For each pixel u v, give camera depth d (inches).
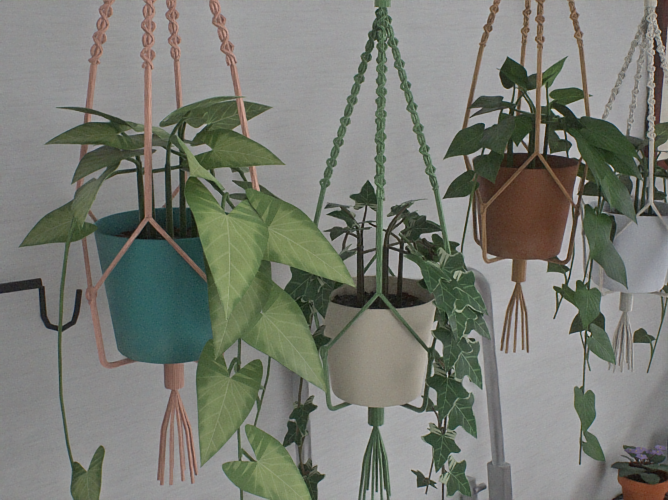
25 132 39.42
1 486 41.55
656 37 50.49
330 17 49.42
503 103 43.42
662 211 54.03
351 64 50.99
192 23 43.89
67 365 42.68
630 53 50.71
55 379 42.39
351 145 52.05
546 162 42.61
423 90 55.13
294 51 48.21
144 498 46.87
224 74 45.59
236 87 31.22
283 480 31.56
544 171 43.15
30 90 39.24
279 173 48.97
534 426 69.43
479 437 65.03
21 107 39.11
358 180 52.89
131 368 45.00
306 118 49.54
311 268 29.78
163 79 43.38
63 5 39.55
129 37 41.85
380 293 36.79
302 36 48.39
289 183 49.55
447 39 55.74
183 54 43.86
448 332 36.93
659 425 82.83
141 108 42.88
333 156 38.56
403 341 38.29
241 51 46.02
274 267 49.88
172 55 33.10
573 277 69.39
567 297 50.13
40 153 40.03
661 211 54.08
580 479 75.29
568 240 68.09
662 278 52.32
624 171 42.71
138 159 31.42
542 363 68.66
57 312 41.87
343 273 30.51
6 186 39.28
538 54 41.95
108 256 31.06
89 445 44.20
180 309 31.11
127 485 46.04
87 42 40.56
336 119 50.97
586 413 44.57
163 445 34.05
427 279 36.20
